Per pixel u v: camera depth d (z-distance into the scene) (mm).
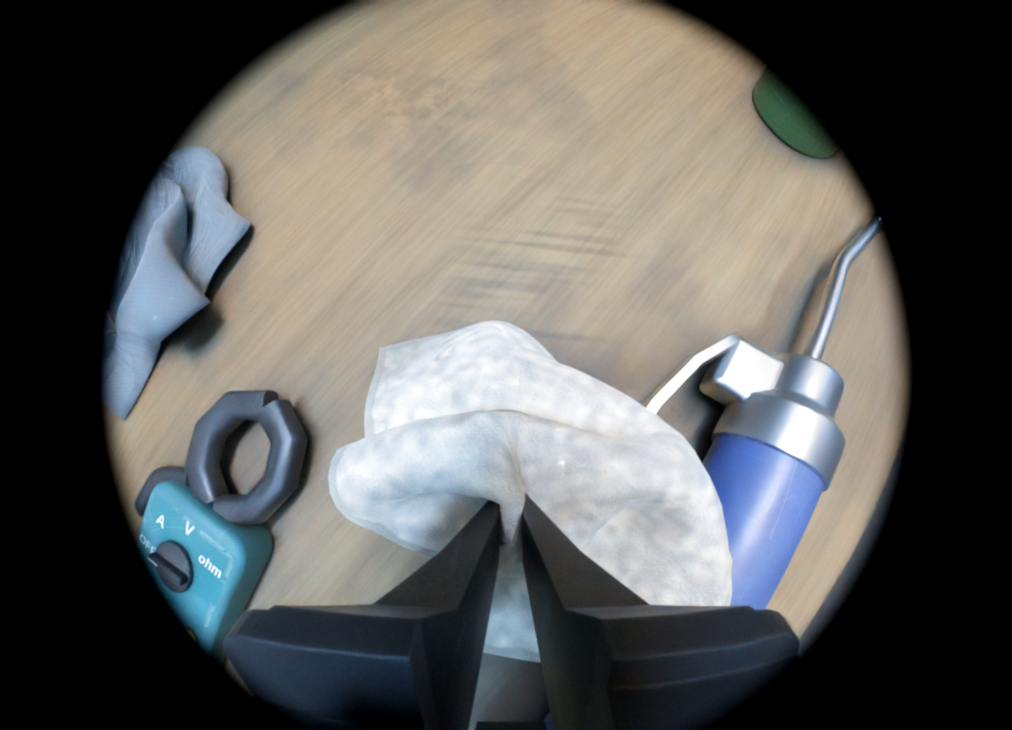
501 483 106
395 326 197
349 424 188
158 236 157
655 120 224
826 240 213
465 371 148
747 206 215
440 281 202
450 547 84
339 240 205
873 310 206
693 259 207
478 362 150
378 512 119
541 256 205
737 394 160
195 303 168
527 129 220
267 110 222
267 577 173
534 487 121
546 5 244
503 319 199
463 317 198
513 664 169
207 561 146
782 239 211
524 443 121
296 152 215
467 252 205
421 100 223
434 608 61
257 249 203
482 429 114
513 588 147
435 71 228
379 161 214
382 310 198
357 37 235
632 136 221
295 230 206
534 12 241
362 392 191
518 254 205
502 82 227
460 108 222
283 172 213
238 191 210
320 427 187
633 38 239
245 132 218
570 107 224
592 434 121
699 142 222
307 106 222
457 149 216
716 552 119
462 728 66
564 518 122
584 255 206
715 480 150
